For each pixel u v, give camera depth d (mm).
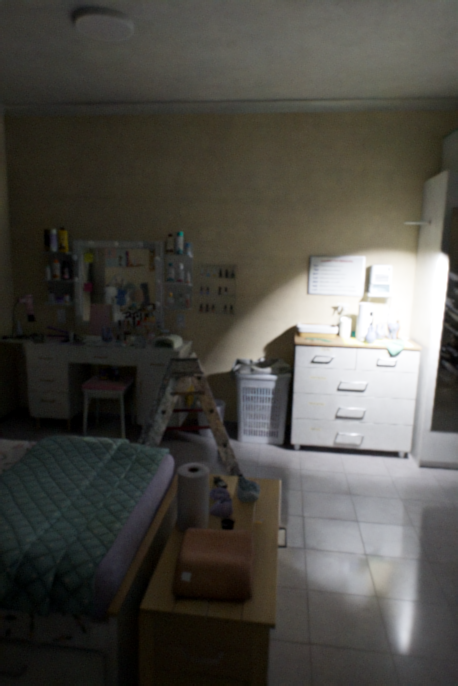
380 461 3597
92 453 2187
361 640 1921
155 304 4049
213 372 4191
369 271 3874
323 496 3057
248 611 1443
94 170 4022
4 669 1502
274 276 3980
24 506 1742
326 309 3971
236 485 2223
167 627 1461
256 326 4071
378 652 1866
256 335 4085
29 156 4073
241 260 3992
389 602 2136
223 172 3889
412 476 3364
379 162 3724
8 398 4305
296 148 3785
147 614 1455
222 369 4176
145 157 3949
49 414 3969
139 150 3945
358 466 3503
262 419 4007
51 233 4061
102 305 4175
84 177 4043
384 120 3668
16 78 3347
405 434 3593
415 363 3493
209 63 3001
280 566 2364
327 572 2327
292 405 3805
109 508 1789
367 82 3267
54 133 4012
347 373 3570
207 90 3504
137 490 1928
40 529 1583
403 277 3848
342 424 3642
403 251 3814
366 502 2995
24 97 3767
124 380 4001
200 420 3989
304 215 3865
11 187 4140
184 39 2669
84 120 3961
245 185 3884
